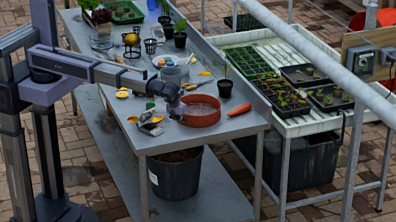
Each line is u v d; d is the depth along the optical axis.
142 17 4.621
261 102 3.488
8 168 3.679
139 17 4.612
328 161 4.346
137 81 3.140
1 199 4.291
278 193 4.323
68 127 5.076
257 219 3.772
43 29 3.521
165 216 3.762
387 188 4.413
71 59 3.298
